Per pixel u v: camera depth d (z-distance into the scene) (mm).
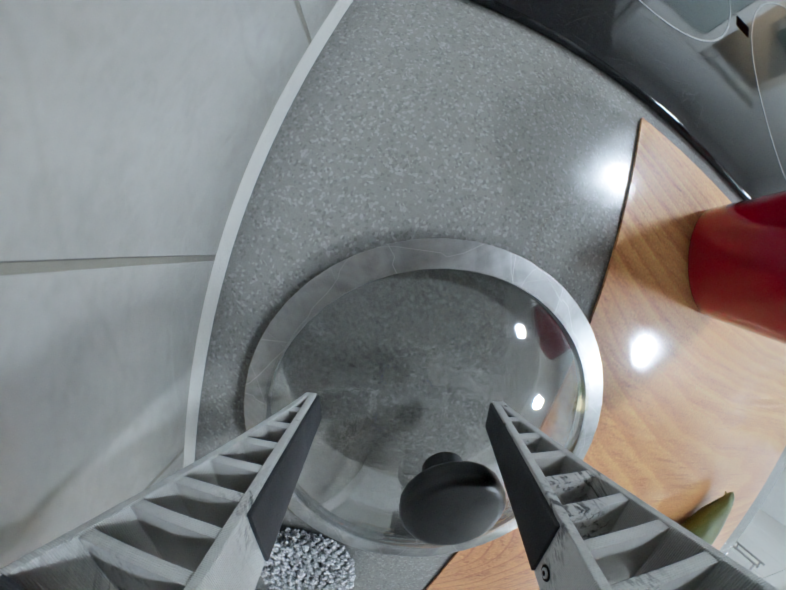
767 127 116
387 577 143
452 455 99
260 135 103
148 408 83
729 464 158
